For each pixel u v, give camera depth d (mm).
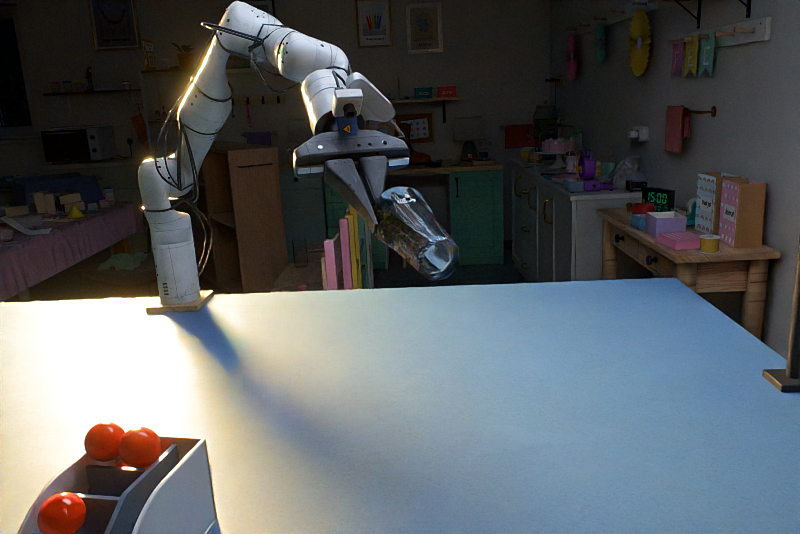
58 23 5139
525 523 728
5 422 1030
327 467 858
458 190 4891
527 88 5234
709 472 804
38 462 907
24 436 982
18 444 960
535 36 5137
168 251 1514
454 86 5004
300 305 1537
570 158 3786
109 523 629
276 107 5284
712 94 2480
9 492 839
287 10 5104
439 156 5370
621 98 3521
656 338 1230
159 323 1462
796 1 1928
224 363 1218
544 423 942
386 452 887
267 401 1055
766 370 1045
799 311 986
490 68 5198
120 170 4974
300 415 1003
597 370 1106
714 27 2440
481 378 1099
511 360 1165
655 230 2291
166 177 1471
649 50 3091
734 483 780
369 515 756
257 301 1585
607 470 819
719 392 1007
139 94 5267
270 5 5087
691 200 2463
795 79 1951
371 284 3588
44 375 1206
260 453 901
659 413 953
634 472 812
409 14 5096
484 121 5299
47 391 1136
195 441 734
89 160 5244
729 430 897
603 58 3661
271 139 5346
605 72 3778
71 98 5278
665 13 2884
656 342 1212
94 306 1613
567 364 1136
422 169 4834
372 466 855
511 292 1552
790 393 992
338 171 855
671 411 957
